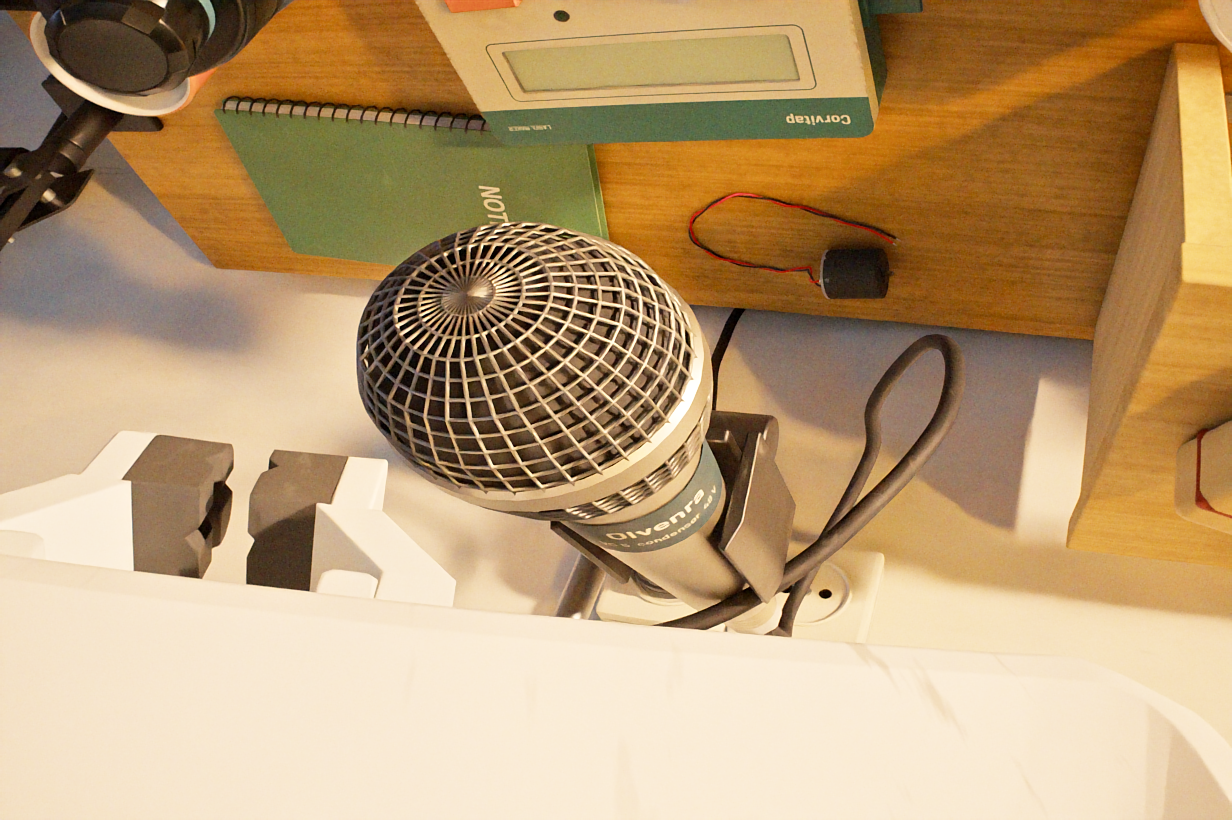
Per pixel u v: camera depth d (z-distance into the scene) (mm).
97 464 132
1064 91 457
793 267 626
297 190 651
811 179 553
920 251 584
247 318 787
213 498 145
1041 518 584
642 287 159
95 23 244
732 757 87
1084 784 89
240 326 783
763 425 257
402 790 78
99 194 920
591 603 296
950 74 466
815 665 101
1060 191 515
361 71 555
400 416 155
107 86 265
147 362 777
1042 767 91
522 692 91
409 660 93
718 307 716
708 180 573
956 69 462
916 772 88
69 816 69
